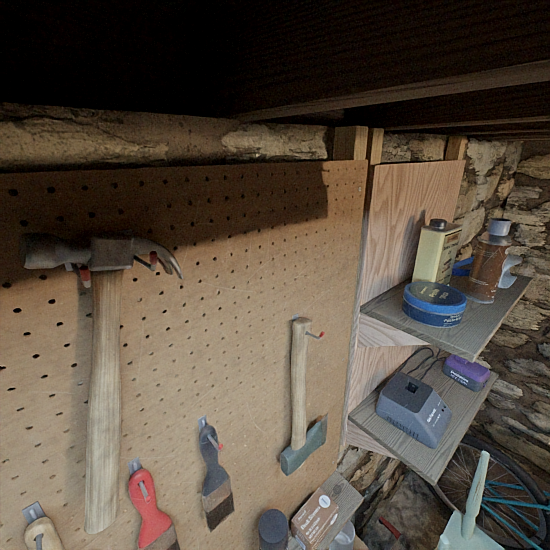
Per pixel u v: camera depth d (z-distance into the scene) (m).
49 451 0.313
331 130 0.578
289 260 0.481
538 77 0.194
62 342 0.291
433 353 1.079
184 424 0.430
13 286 0.254
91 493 0.306
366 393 0.892
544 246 1.590
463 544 1.072
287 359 0.557
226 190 0.366
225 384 0.464
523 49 0.176
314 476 0.798
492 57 0.187
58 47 0.355
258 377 0.514
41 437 0.304
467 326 0.613
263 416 0.558
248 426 0.535
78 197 0.266
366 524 1.663
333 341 0.656
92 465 0.300
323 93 0.289
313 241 0.509
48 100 0.363
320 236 0.518
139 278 0.325
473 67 0.196
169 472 0.437
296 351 0.525
